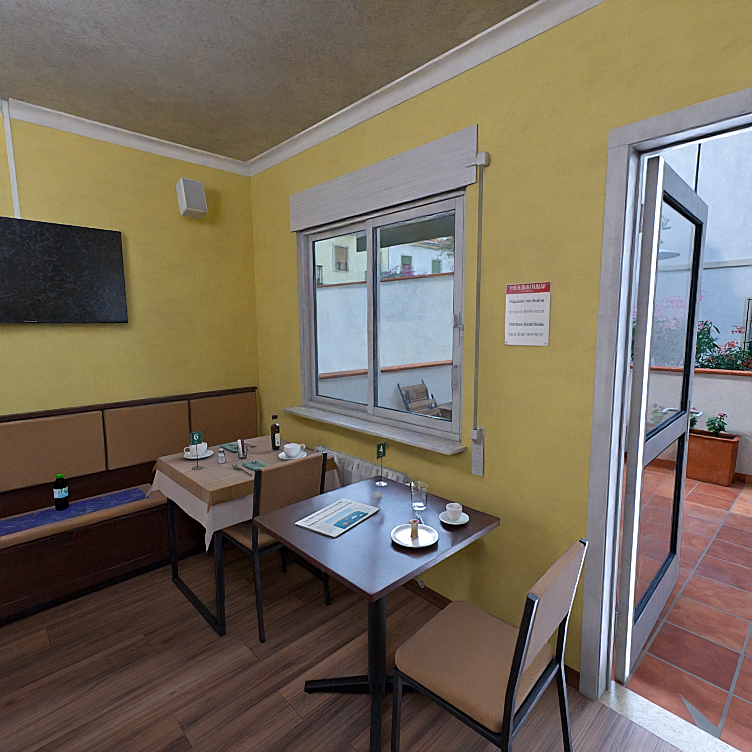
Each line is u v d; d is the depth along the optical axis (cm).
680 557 287.2
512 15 173.3
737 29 132.0
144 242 292.4
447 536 159.9
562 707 146.1
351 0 164.7
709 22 136.4
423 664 138.5
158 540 270.5
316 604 240.2
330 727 168.3
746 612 234.0
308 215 288.7
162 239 299.8
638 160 159.6
